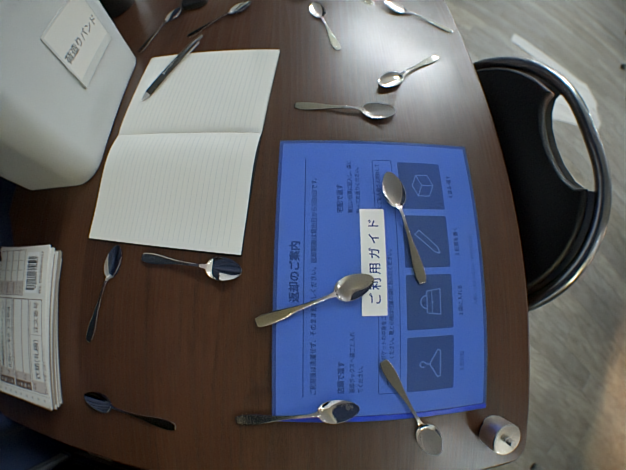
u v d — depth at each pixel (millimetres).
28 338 254
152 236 307
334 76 361
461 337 276
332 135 337
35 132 218
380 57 371
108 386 266
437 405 259
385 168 323
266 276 297
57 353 272
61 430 247
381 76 353
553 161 297
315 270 296
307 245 303
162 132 340
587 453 784
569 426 830
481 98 354
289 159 327
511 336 276
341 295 287
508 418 253
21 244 309
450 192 316
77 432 248
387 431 256
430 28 391
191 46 367
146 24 410
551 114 310
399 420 259
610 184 239
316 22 392
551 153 301
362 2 407
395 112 346
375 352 275
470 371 267
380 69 365
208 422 259
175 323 285
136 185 319
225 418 261
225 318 287
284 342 279
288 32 386
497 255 299
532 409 866
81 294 292
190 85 355
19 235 312
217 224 309
